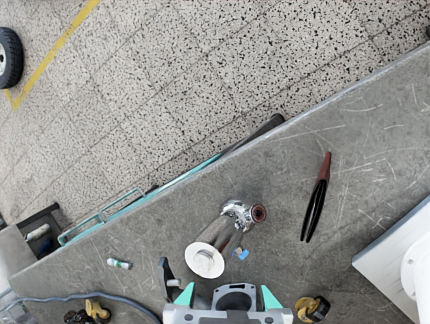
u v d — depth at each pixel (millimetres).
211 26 1256
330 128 363
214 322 175
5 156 2166
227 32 1239
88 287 677
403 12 955
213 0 1215
